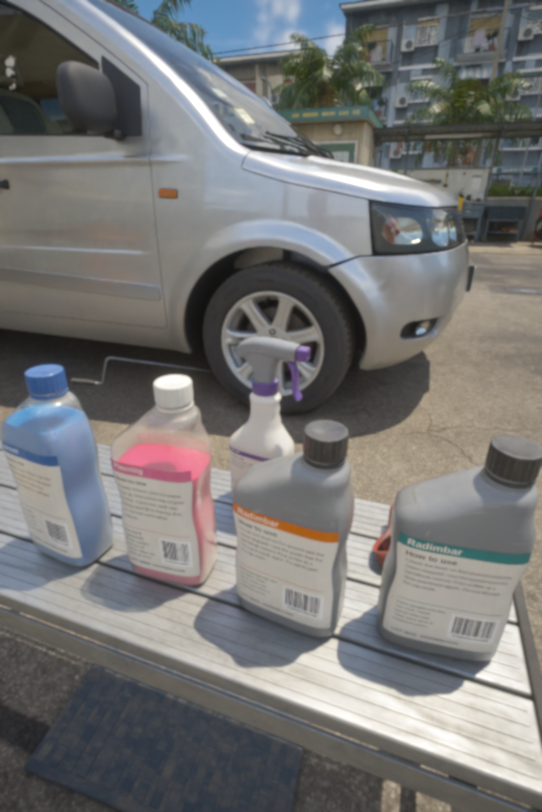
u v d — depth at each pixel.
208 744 0.764
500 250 8.659
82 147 1.724
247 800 0.693
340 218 1.530
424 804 0.698
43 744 0.764
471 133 9.538
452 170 10.458
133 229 1.783
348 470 0.369
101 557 0.533
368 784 0.722
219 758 0.745
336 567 0.395
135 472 0.431
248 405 1.993
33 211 1.906
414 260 1.598
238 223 1.632
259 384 0.533
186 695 0.430
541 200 10.147
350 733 0.370
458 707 0.377
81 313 2.070
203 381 2.324
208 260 1.708
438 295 1.691
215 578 0.504
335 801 0.701
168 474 0.420
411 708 0.376
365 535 0.574
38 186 1.849
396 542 0.379
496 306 4.028
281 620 0.439
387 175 1.795
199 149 1.580
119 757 0.745
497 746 0.350
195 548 0.463
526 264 6.751
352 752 0.374
